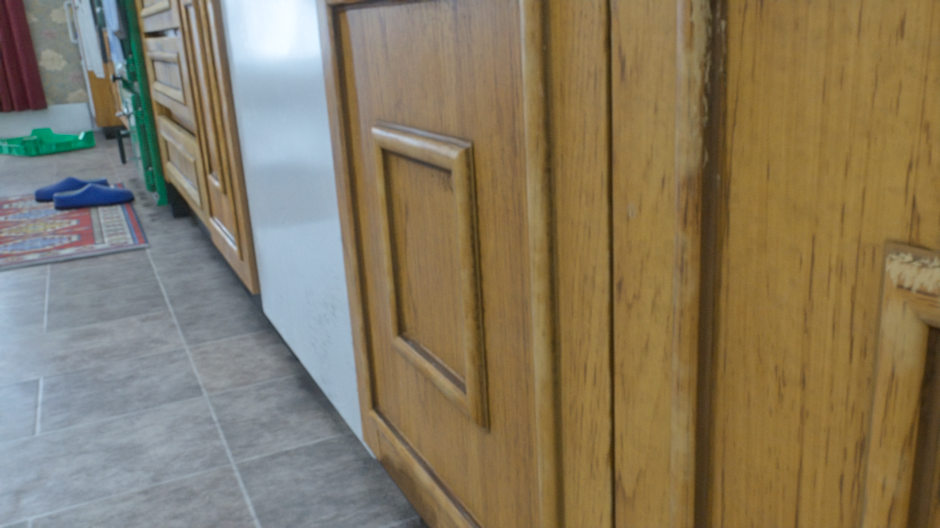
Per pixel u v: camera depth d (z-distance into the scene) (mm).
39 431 1278
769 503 325
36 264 2256
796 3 270
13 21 5018
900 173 247
